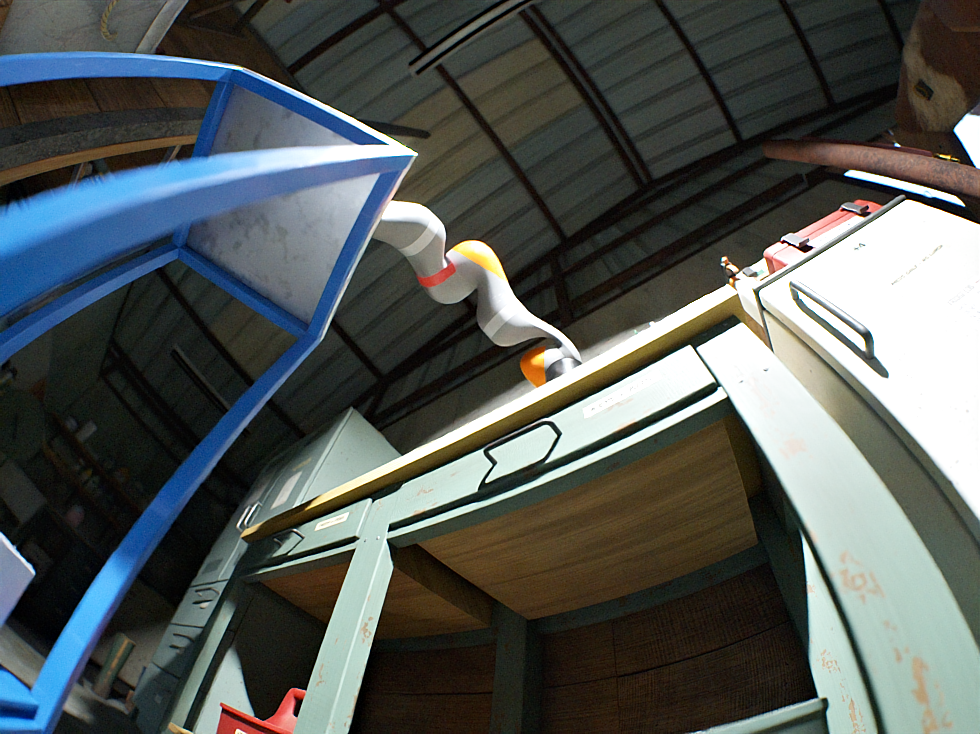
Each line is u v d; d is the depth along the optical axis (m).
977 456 0.181
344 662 0.445
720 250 1.843
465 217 3.748
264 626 0.980
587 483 0.571
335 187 0.517
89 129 0.427
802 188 1.838
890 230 0.464
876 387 0.337
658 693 0.596
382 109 3.197
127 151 0.599
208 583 1.297
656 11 2.604
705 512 0.595
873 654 0.136
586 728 0.609
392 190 0.516
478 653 0.945
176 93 0.690
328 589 0.877
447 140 3.424
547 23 3.008
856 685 0.303
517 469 0.583
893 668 0.116
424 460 0.756
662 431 0.476
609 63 3.157
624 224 3.365
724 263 0.904
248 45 1.123
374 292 3.813
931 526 0.240
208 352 3.651
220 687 0.721
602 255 3.030
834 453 0.282
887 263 0.432
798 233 0.707
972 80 0.274
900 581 0.157
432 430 2.318
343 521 0.781
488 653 0.928
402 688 0.951
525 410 0.671
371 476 0.822
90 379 2.724
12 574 0.109
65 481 2.207
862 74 2.030
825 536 0.236
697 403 0.467
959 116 0.403
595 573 0.709
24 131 0.277
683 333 0.571
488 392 2.260
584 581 0.728
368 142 0.460
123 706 0.846
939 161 0.380
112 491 2.629
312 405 4.087
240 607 0.957
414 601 0.844
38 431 1.399
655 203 3.317
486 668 0.887
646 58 2.987
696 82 2.954
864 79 2.037
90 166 0.703
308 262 0.581
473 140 3.482
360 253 0.570
